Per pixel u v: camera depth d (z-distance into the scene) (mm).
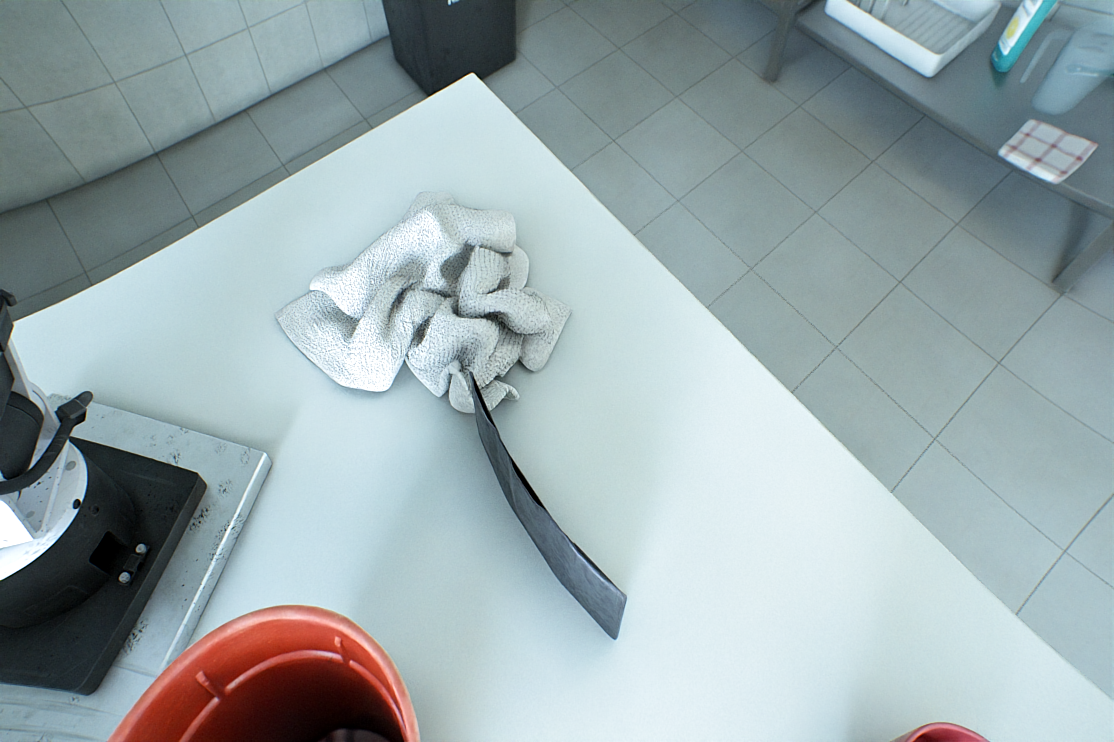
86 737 460
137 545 508
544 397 612
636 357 635
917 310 1777
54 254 1857
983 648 506
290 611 356
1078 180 1731
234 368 626
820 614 516
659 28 2406
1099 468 1554
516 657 500
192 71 2008
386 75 2265
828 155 2076
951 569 535
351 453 583
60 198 1961
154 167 2035
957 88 1926
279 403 608
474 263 616
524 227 718
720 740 473
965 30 2048
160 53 1930
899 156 2075
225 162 2049
